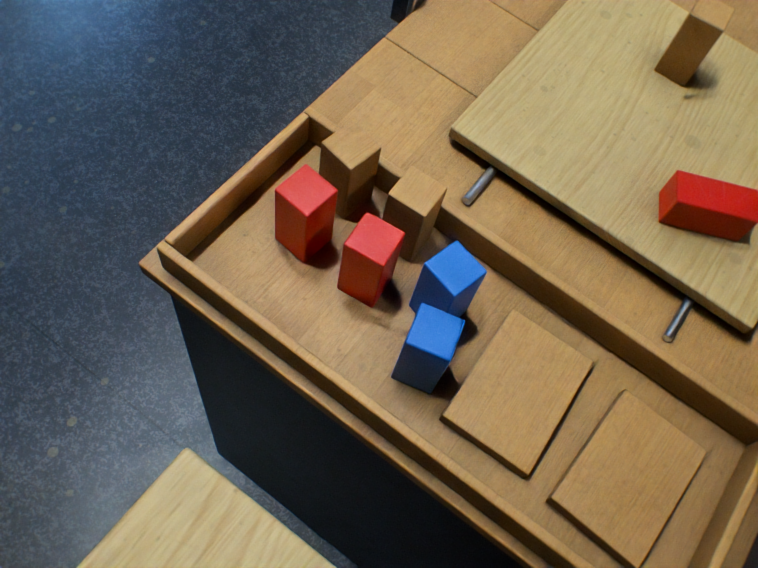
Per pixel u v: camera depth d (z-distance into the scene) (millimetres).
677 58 806
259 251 696
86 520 1219
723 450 673
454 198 755
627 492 626
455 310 654
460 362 675
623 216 737
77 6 1700
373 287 650
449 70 832
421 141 781
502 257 699
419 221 648
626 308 725
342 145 659
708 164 784
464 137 757
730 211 708
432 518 726
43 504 1220
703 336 724
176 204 1506
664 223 738
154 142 1565
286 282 686
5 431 1263
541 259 737
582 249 749
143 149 1553
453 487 613
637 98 812
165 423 1307
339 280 673
